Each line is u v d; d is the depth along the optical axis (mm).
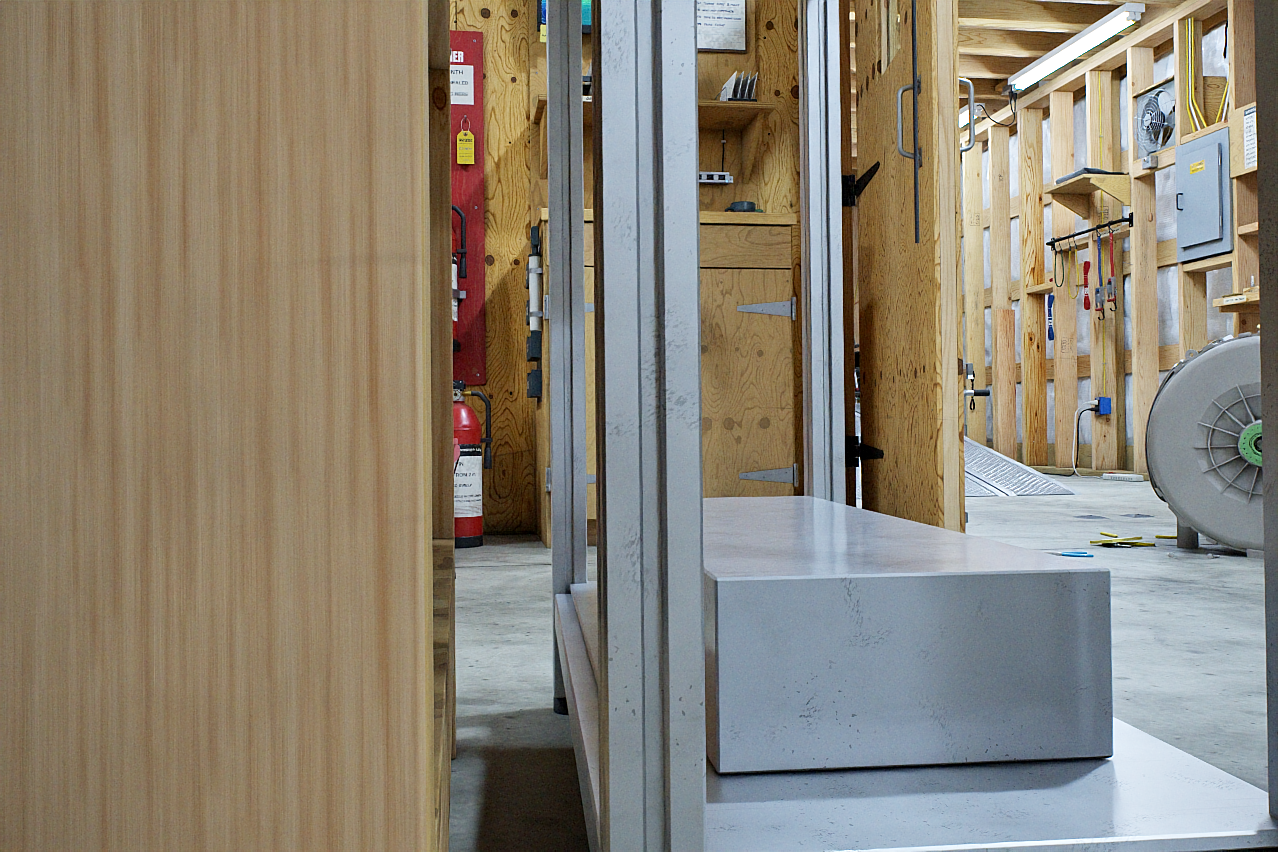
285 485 226
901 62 2872
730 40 3445
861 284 3450
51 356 220
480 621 1852
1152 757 579
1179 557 2614
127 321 222
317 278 228
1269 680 492
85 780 220
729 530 806
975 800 516
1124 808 503
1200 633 1679
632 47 432
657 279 438
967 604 568
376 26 231
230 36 226
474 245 3322
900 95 2676
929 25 2582
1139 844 468
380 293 230
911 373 2800
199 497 224
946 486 2549
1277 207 484
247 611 225
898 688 564
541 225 3039
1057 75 6889
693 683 430
